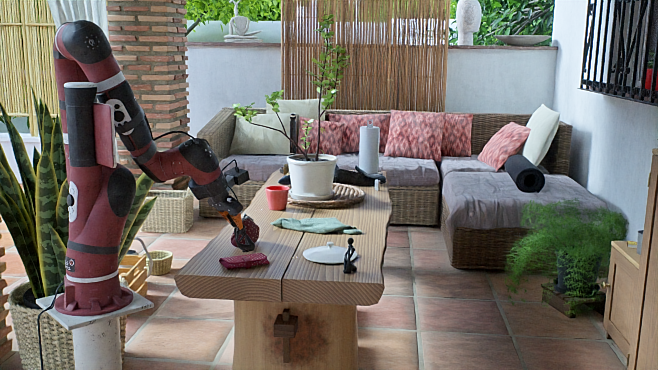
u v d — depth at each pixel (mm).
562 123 4517
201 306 3191
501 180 4168
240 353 2306
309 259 2211
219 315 3087
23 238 2400
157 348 2745
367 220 2753
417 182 4570
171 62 4574
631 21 3259
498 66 5318
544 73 5294
